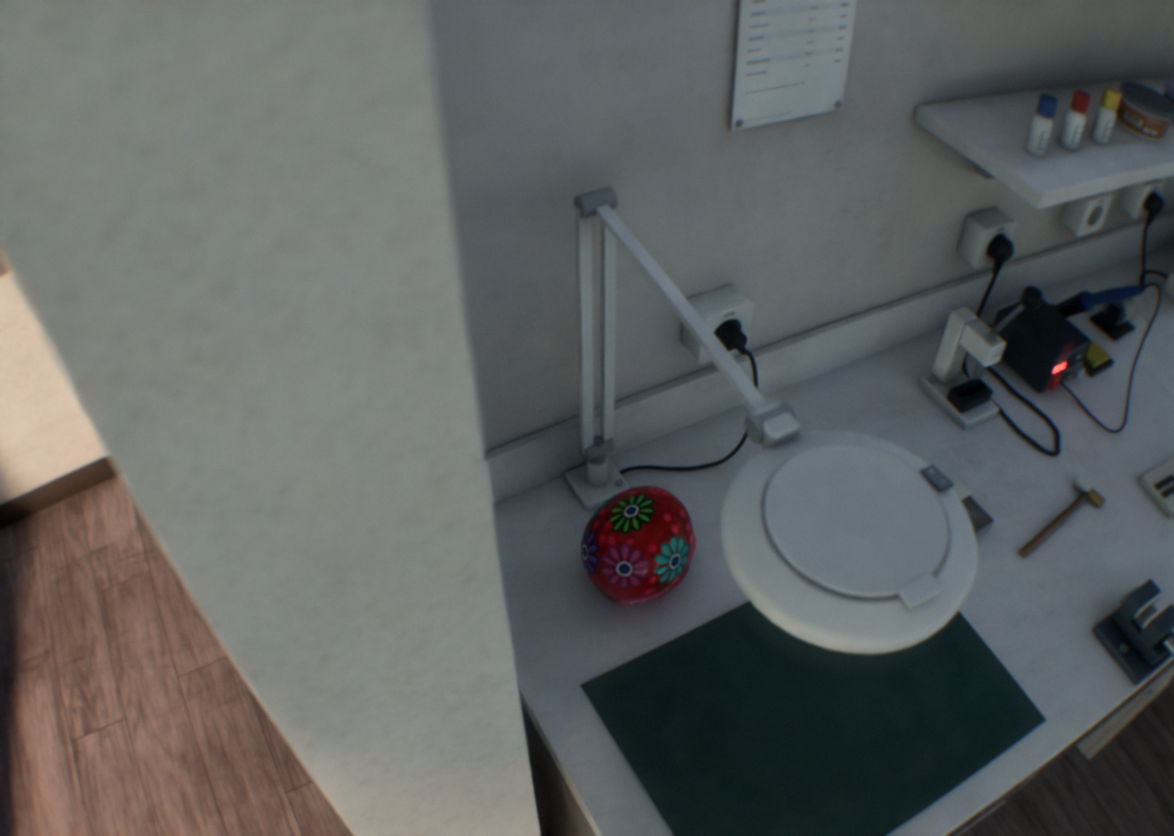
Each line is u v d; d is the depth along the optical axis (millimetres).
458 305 348
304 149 267
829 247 1035
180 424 326
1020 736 878
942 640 953
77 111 220
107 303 273
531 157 766
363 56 251
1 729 1926
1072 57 939
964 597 578
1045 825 1685
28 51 198
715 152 850
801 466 631
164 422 322
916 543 588
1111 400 1167
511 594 1020
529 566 1041
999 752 870
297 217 286
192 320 296
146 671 2012
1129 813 1674
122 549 2227
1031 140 833
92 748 1897
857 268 1089
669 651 965
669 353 1055
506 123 727
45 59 202
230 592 409
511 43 667
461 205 774
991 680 919
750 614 986
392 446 390
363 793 626
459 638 530
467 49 656
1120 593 975
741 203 920
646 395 1079
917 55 847
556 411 1043
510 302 889
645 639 978
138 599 2133
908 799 850
